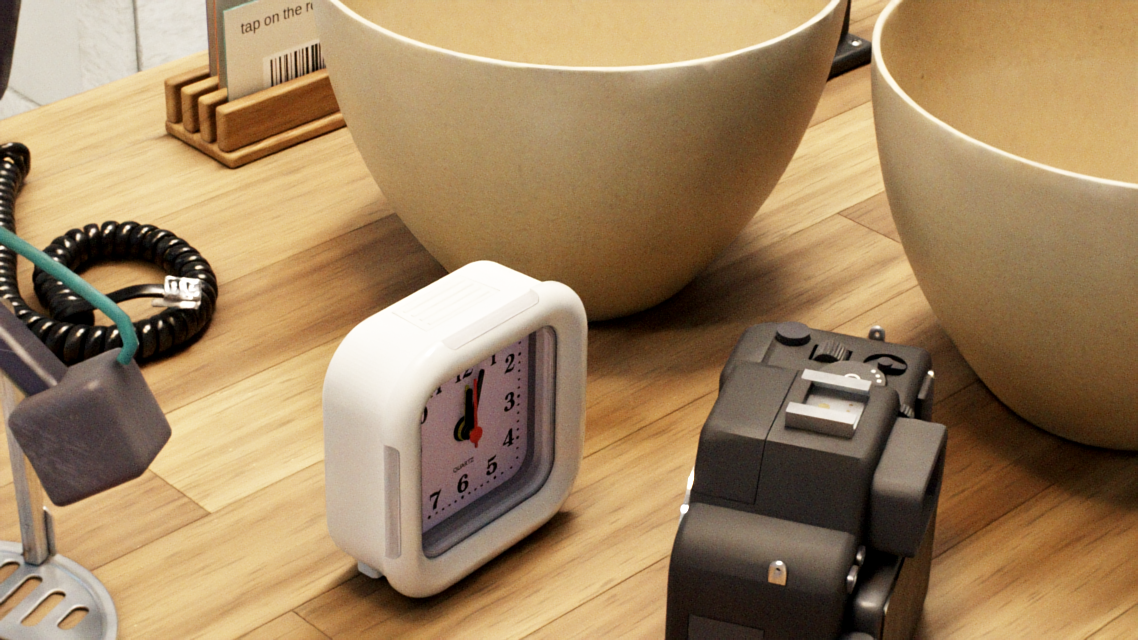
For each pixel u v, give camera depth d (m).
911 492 0.660
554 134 0.793
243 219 0.944
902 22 0.836
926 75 0.857
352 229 0.939
